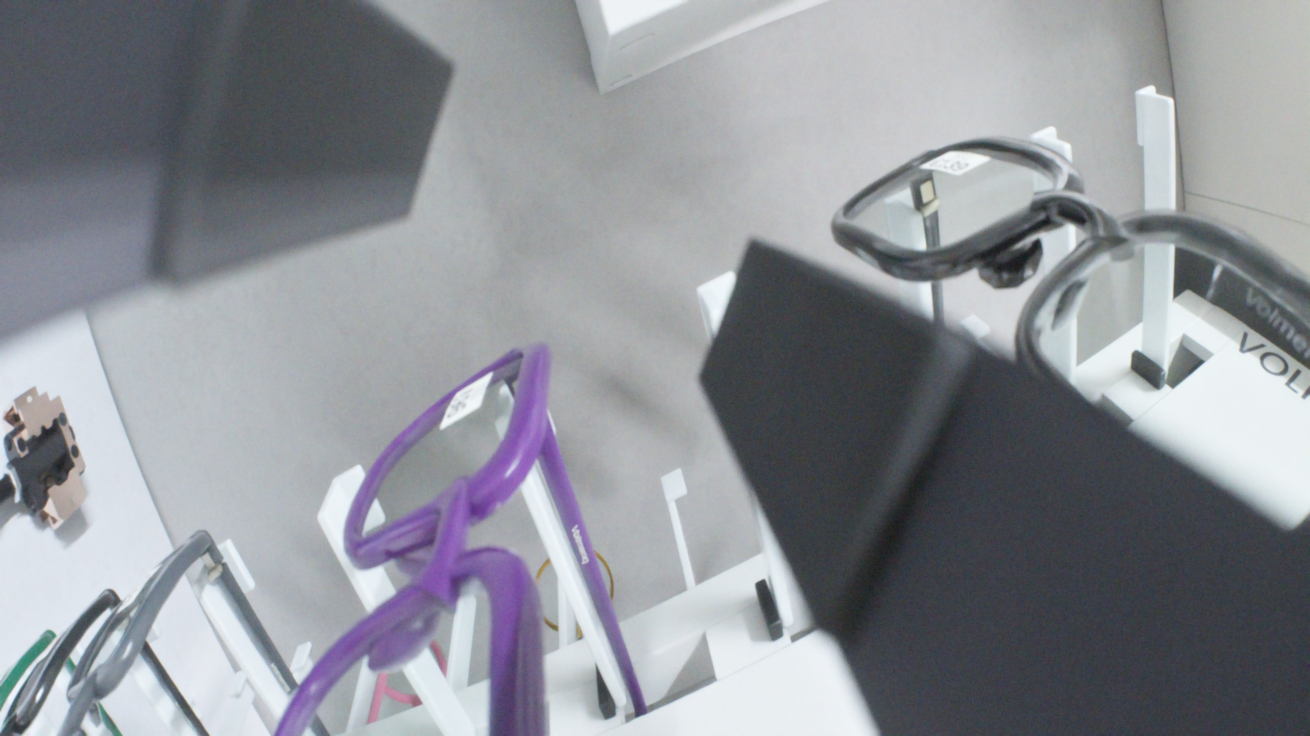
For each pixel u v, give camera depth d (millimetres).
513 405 110
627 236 368
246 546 388
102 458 320
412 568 100
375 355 367
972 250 98
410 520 98
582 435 396
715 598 208
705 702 178
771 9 269
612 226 366
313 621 409
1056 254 165
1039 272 405
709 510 420
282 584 399
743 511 423
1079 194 89
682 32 221
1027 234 96
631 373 390
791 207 375
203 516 378
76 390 304
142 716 296
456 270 361
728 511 421
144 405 352
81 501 272
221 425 364
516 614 68
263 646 168
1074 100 374
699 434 405
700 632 200
